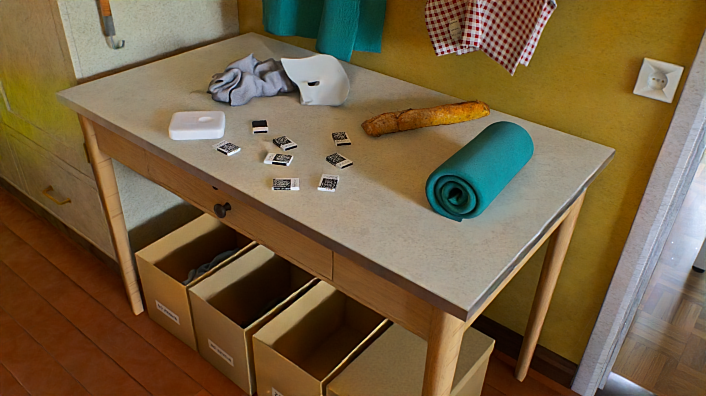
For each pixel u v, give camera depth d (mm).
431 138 1340
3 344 1800
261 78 1500
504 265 971
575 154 1298
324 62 1498
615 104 1304
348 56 1578
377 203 1112
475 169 1023
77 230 2123
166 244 1851
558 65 1348
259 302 1928
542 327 1711
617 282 1474
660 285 2121
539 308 1576
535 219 1084
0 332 1839
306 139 1318
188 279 1886
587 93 1333
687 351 1861
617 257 1461
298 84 1467
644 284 1490
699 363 1821
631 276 1443
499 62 1339
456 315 900
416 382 1394
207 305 1599
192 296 1639
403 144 1312
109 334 1846
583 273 1544
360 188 1154
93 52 1615
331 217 1070
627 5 1203
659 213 1332
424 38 1546
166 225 2070
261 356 1518
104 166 1602
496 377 1752
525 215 1094
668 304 2040
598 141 1365
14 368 1725
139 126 1346
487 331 1836
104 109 1414
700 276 2169
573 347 1670
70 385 1681
